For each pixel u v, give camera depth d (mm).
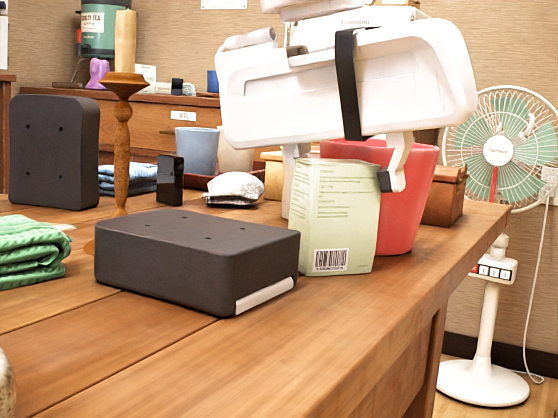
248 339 343
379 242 542
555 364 2038
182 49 2556
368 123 452
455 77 409
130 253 401
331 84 460
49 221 597
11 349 307
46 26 2489
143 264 397
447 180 688
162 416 255
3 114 2044
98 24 2426
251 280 386
